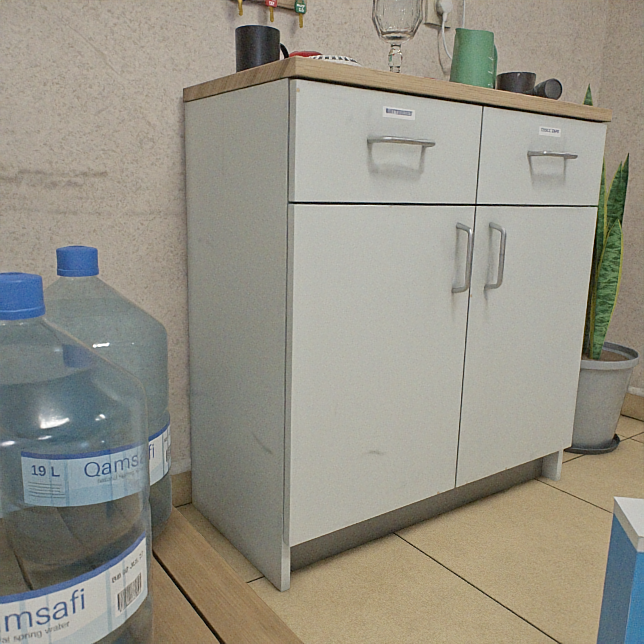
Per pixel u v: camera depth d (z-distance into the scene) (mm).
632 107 1883
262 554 1117
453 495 1364
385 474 1142
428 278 1116
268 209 985
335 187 964
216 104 1093
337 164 959
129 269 1208
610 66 1925
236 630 842
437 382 1179
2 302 638
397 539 1248
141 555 707
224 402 1184
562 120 1254
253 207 1023
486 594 1086
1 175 1054
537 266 1292
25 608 603
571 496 1445
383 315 1069
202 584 938
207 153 1140
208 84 1102
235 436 1160
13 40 1029
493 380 1276
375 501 1140
